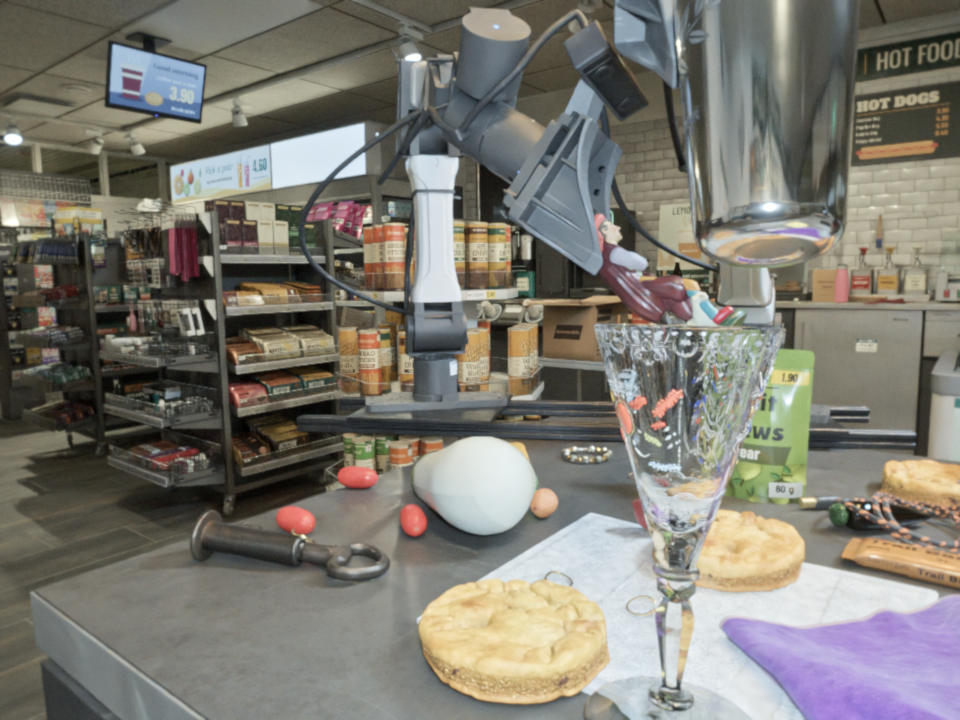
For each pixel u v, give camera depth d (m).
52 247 4.016
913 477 0.598
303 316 3.774
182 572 0.477
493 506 0.482
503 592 0.397
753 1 0.249
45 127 6.324
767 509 0.586
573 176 0.538
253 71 4.786
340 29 4.011
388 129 0.714
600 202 0.579
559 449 0.803
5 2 3.482
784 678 0.310
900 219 4.089
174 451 3.236
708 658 0.352
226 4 3.587
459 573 0.471
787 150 0.239
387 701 0.328
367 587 0.451
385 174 0.761
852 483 0.653
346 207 3.702
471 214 6.117
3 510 3.297
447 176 0.884
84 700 0.400
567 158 0.539
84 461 4.198
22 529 3.038
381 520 0.576
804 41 0.243
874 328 3.642
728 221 0.248
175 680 0.347
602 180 0.580
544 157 0.550
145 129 6.515
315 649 0.376
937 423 1.806
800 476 0.596
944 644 0.348
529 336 2.305
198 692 0.337
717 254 0.269
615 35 0.367
